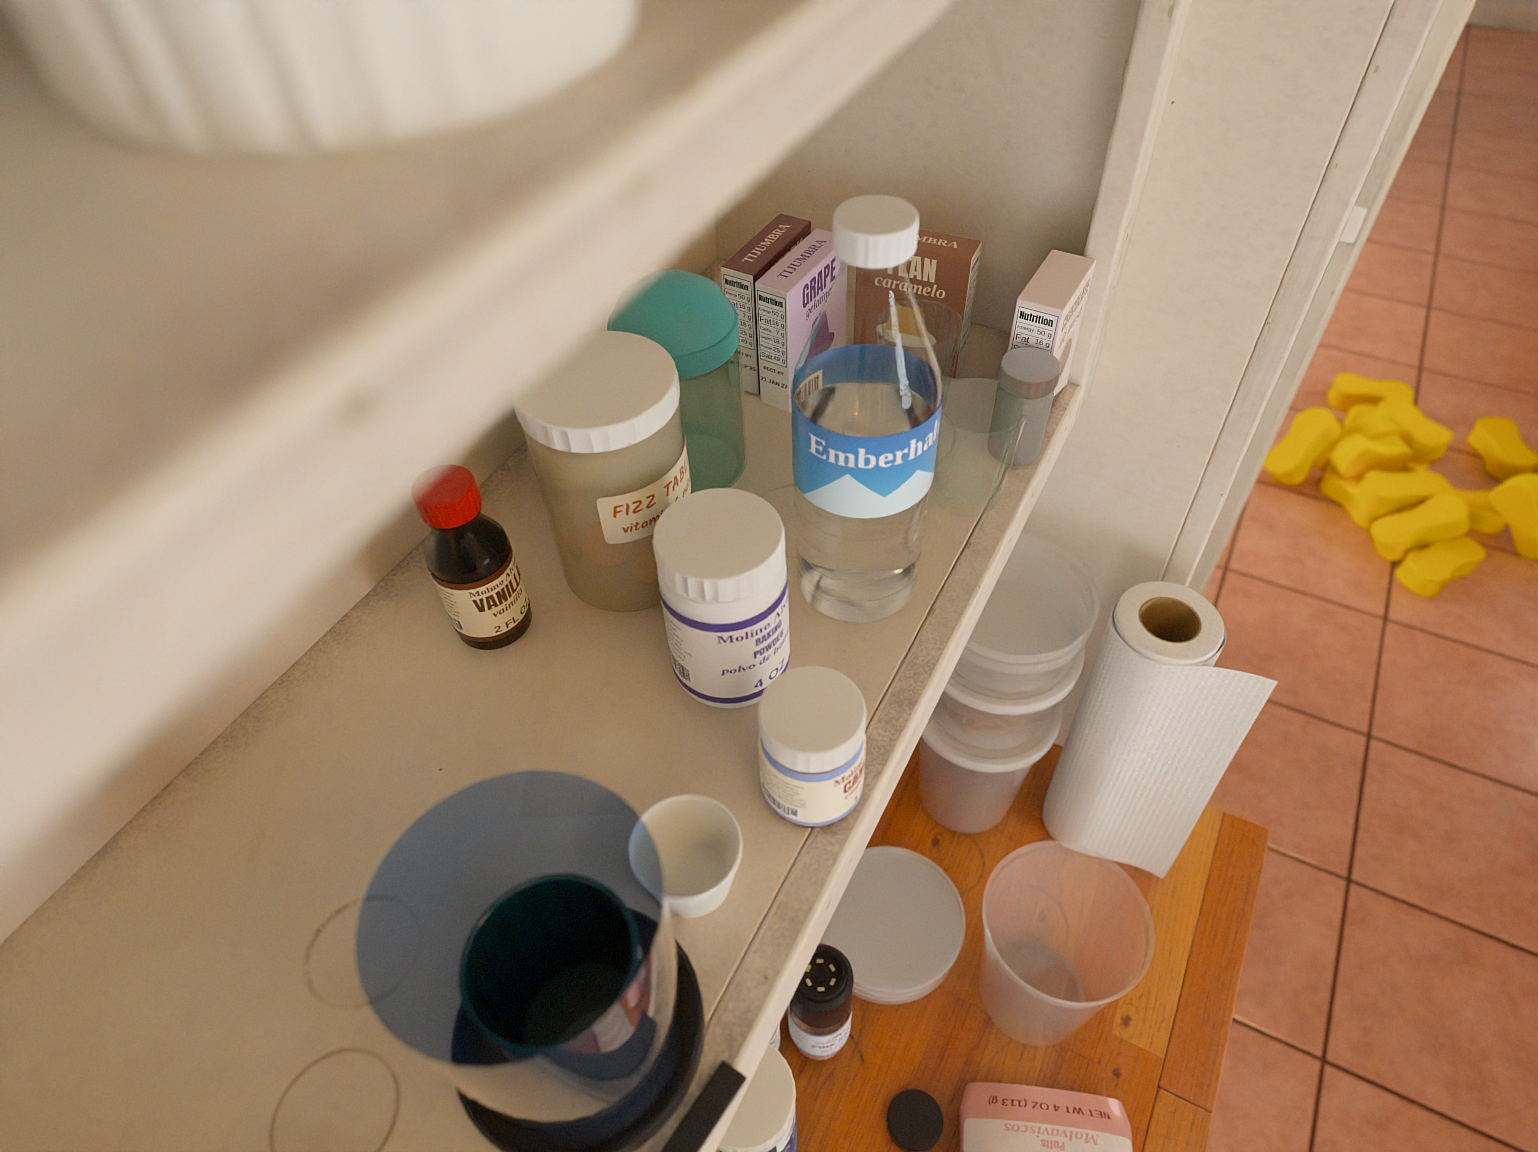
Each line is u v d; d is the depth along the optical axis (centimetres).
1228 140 51.0
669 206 12.6
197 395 8.4
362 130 11.3
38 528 7.3
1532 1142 147.6
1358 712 199.5
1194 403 62.2
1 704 7.0
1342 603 218.9
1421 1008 160.8
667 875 39.7
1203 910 81.8
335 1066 35.4
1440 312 293.2
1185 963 79.0
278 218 10.4
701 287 48.1
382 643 48.5
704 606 40.1
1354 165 49.1
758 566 38.9
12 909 38.8
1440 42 98.9
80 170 11.3
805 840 40.9
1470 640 211.0
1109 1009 76.7
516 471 56.9
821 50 14.9
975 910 82.4
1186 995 77.3
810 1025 68.1
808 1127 71.8
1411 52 45.0
